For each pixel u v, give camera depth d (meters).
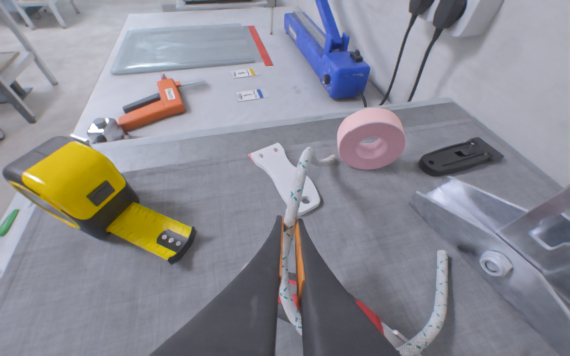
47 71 2.126
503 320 0.187
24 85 2.201
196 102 0.601
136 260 0.210
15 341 0.171
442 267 0.205
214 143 0.312
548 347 0.177
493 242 0.186
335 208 0.250
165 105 0.548
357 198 0.259
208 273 0.204
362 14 0.702
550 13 0.315
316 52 0.666
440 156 0.289
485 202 0.227
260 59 0.765
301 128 0.337
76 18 3.349
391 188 0.270
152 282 0.199
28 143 1.710
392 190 0.268
